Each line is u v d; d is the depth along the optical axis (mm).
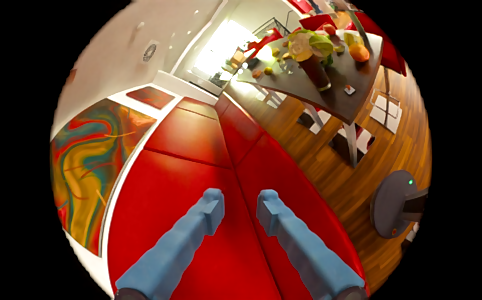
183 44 2324
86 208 181
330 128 1156
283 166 741
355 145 848
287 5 1164
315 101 313
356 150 829
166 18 643
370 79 140
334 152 1053
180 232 58
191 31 1943
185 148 1072
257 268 484
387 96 351
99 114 553
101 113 582
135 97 1248
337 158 1007
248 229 711
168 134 1096
